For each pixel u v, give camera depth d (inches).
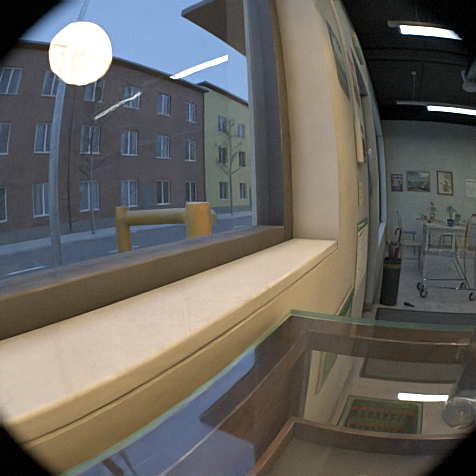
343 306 30.98
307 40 23.98
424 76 132.50
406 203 219.13
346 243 30.97
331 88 24.70
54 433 3.96
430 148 196.05
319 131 25.78
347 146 31.18
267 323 13.16
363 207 46.33
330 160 25.76
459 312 78.96
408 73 136.13
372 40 106.80
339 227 26.73
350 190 32.57
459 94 138.97
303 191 27.82
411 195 215.20
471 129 165.73
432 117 187.48
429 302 94.52
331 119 24.86
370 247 92.74
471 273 122.74
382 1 67.85
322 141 25.83
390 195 226.55
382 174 212.43
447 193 194.20
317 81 24.68
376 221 90.24
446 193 194.80
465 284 99.33
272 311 13.56
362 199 43.66
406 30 59.53
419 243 137.81
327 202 26.66
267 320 13.13
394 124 210.91
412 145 205.64
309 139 26.50
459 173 183.62
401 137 210.00
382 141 206.59
